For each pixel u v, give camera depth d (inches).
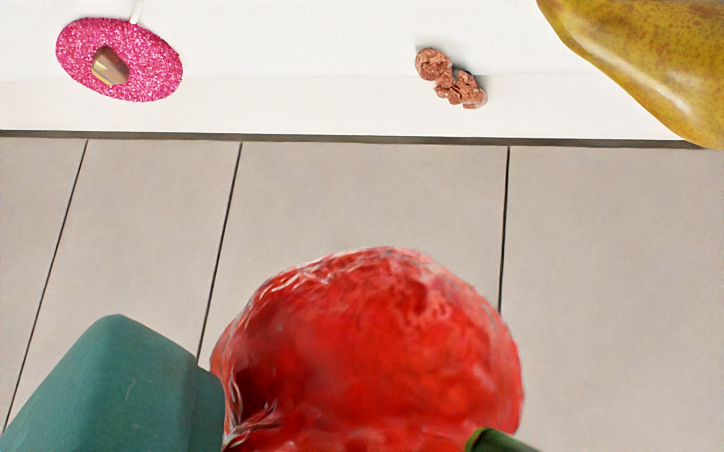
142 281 69.35
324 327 3.17
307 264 3.62
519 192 67.74
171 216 71.50
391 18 21.15
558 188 67.39
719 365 59.94
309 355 3.14
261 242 69.25
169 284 68.88
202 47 22.92
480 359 3.15
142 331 3.13
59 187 74.37
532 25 20.78
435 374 3.07
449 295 3.23
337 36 21.93
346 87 23.65
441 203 68.34
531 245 65.73
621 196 66.32
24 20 22.85
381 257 3.37
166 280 69.07
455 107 23.83
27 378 67.27
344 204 69.58
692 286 62.56
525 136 24.77
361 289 3.22
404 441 2.92
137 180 73.49
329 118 24.95
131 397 2.85
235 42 22.59
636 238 64.72
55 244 72.02
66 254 71.46
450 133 24.95
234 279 68.22
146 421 2.80
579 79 22.24
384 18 21.18
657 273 63.35
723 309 61.53
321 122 25.16
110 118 26.28
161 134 78.50
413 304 3.16
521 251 65.64
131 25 22.07
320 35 21.97
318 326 3.17
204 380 3.16
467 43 21.58
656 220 65.08
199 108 25.29
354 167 70.89
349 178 70.52
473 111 23.88
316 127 25.41
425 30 21.36
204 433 2.96
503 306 64.03
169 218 71.45
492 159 69.31
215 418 3.05
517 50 21.58
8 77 25.09
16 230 73.17
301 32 21.96
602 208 66.14
